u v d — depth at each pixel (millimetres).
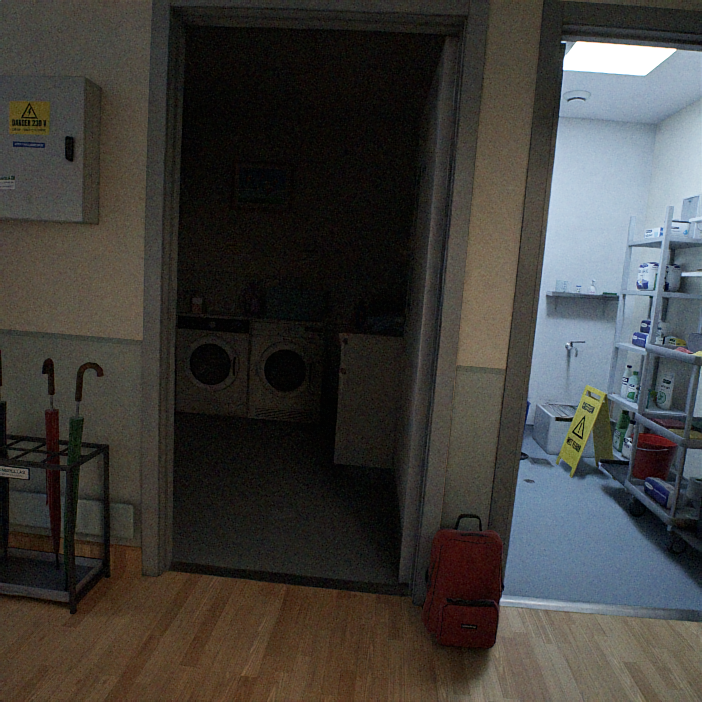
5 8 1800
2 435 1892
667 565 2402
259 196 4693
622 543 2601
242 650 1682
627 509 3031
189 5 1747
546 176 1744
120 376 1956
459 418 1888
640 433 3230
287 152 4632
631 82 3279
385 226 4662
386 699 1520
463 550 1747
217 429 4038
